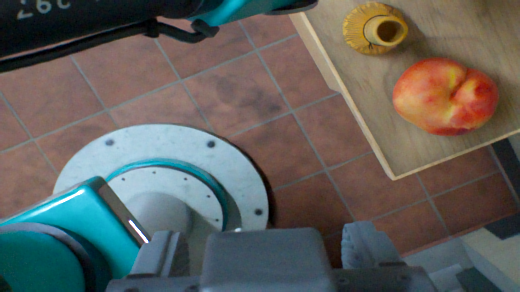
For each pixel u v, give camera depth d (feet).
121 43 4.911
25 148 5.066
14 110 4.992
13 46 0.684
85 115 5.028
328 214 5.322
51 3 0.672
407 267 0.608
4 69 0.728
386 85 2.023
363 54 1.996
